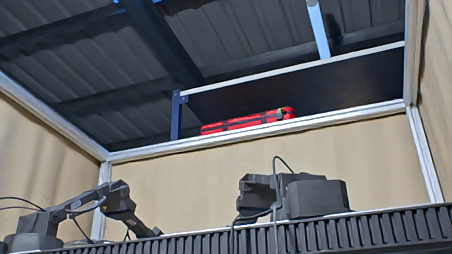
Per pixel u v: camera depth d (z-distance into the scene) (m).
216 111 2.400
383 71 2.105
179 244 0.573
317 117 1.779
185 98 2.243
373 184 1.615
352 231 0.507
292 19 4.027
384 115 1.737
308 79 2.152
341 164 1.698
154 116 5.431
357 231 0.505
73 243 1.338
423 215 0.489
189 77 4.095
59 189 1.764
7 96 1.571
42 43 4.247
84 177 1.926
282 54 4.360
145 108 5.264
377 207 1.571
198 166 1.924
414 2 1.198
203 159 1.928
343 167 1.690
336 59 2.030
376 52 1.979
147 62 4.489
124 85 4.838
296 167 1.763
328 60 2.043
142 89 4.809
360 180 1.644
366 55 1.996
